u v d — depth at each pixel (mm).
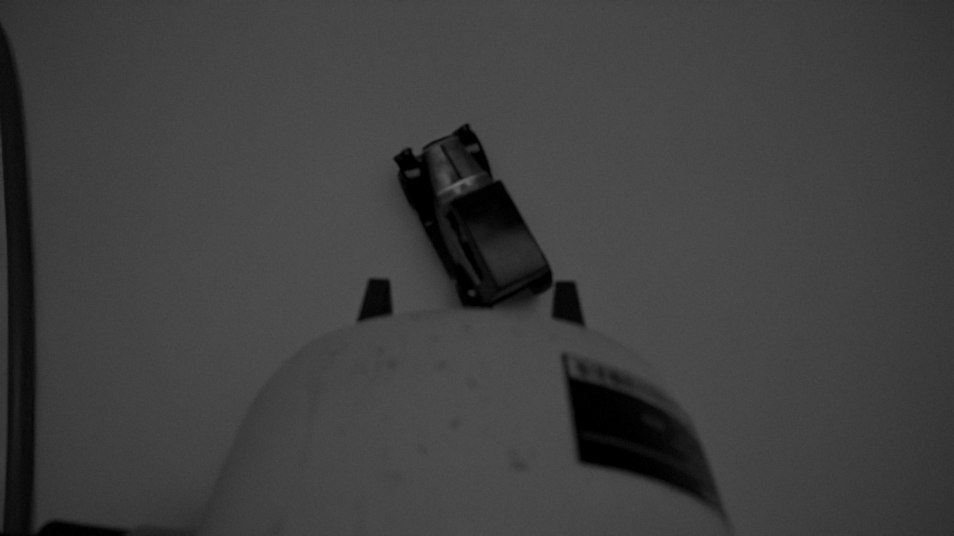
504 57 183
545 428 65
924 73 207
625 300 164
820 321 170
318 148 167
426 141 172
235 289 153
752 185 181
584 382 73
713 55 194
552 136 177
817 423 160
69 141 159
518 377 71
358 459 61
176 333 147
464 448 61
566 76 184
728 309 167
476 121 175
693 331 164
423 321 82
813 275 174
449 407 66
